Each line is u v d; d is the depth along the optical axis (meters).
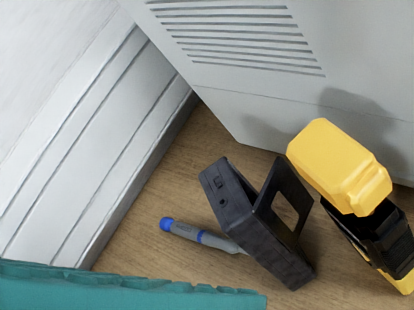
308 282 0.354
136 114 0.438
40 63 0.411
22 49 0.396
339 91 0.286
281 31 0.265
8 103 0.397
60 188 0.397
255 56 0.306
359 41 0.233
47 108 0.414
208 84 0.385
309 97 0.313
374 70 0.247
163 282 0.071
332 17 0.229
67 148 0.394
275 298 0.361
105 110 0.414
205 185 0.310
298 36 0.260
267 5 0.256
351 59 0.251
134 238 0.482
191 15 0.308
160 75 0.448
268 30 0.272
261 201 0.282
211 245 0.414
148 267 0.450
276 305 0.357
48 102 0.420
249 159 0.460
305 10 0.236
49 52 0.415
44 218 0.391
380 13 0.206
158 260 0.448
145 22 0.347
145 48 0.430
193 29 0.324
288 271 0.332
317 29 0.245
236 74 0.343
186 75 0.393
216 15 0.291
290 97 0.328
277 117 0.368
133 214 0.504
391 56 0.228
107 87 0.410
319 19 0.236
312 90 0.303
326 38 0.247
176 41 0.348
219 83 0.372
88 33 0.439
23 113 0.410
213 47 0.326
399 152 0.306
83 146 0.405
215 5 0.278
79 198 0.412
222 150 0.486
